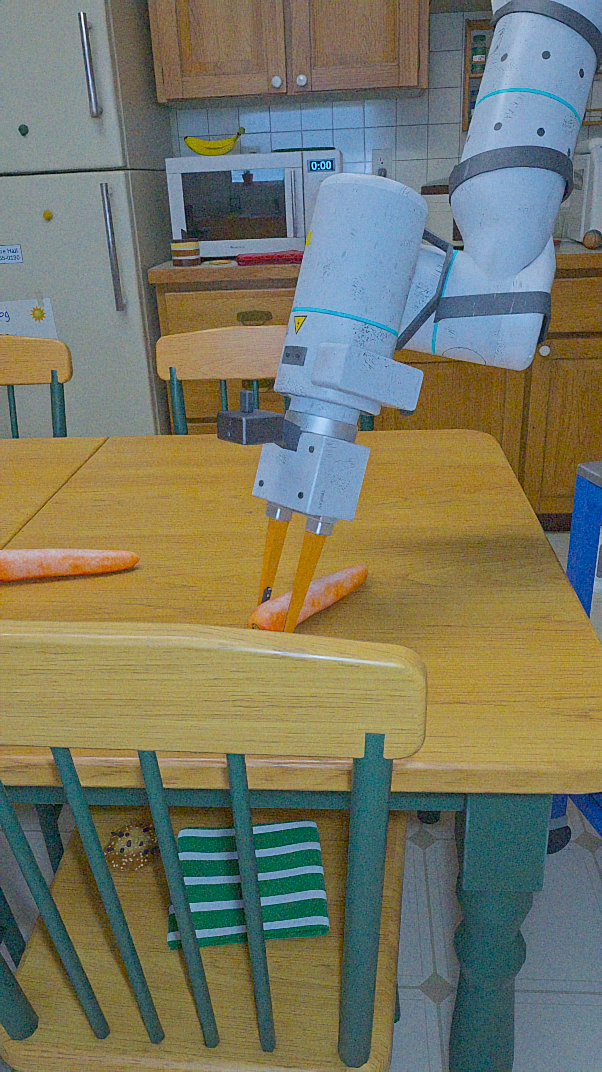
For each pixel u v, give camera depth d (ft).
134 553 2.909
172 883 1.853
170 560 2.978
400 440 4.204
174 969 2.517
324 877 2.827
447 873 4.662
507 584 2.692
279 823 3.023
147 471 3.920
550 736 1.962
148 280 7.819
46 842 4.353
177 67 7.911
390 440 4.211
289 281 7.858
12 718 1.571
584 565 3.957
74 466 4.040
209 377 4.543
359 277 2.172
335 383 2.111
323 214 2.215
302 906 2.671
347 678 1.427
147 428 8.211
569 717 2.026
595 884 4.542
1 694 1.536
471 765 1.885
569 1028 3.783
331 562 2.904
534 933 4.267
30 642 1.457
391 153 9.045
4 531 3.302
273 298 7.868
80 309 7.762
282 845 2.932
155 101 8.375
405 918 4.391
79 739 1.586
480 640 2.378
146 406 8.116
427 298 2.422
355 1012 2.050
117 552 2.882
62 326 7.842
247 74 7.894
